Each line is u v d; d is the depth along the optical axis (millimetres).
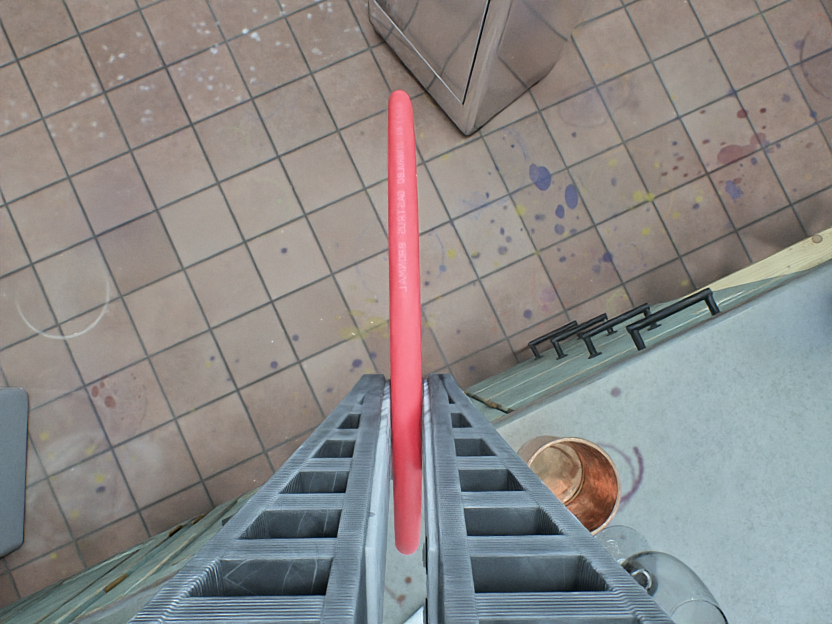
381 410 100
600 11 1526
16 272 1426
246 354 1433
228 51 1483
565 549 64
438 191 1478
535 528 73
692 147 1510
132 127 1461
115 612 561
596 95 1510
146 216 1447
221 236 1450
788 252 1388
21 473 1365
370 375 113
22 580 1378
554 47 1308
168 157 1459
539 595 58
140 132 1461
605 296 1475
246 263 1448
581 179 1493
